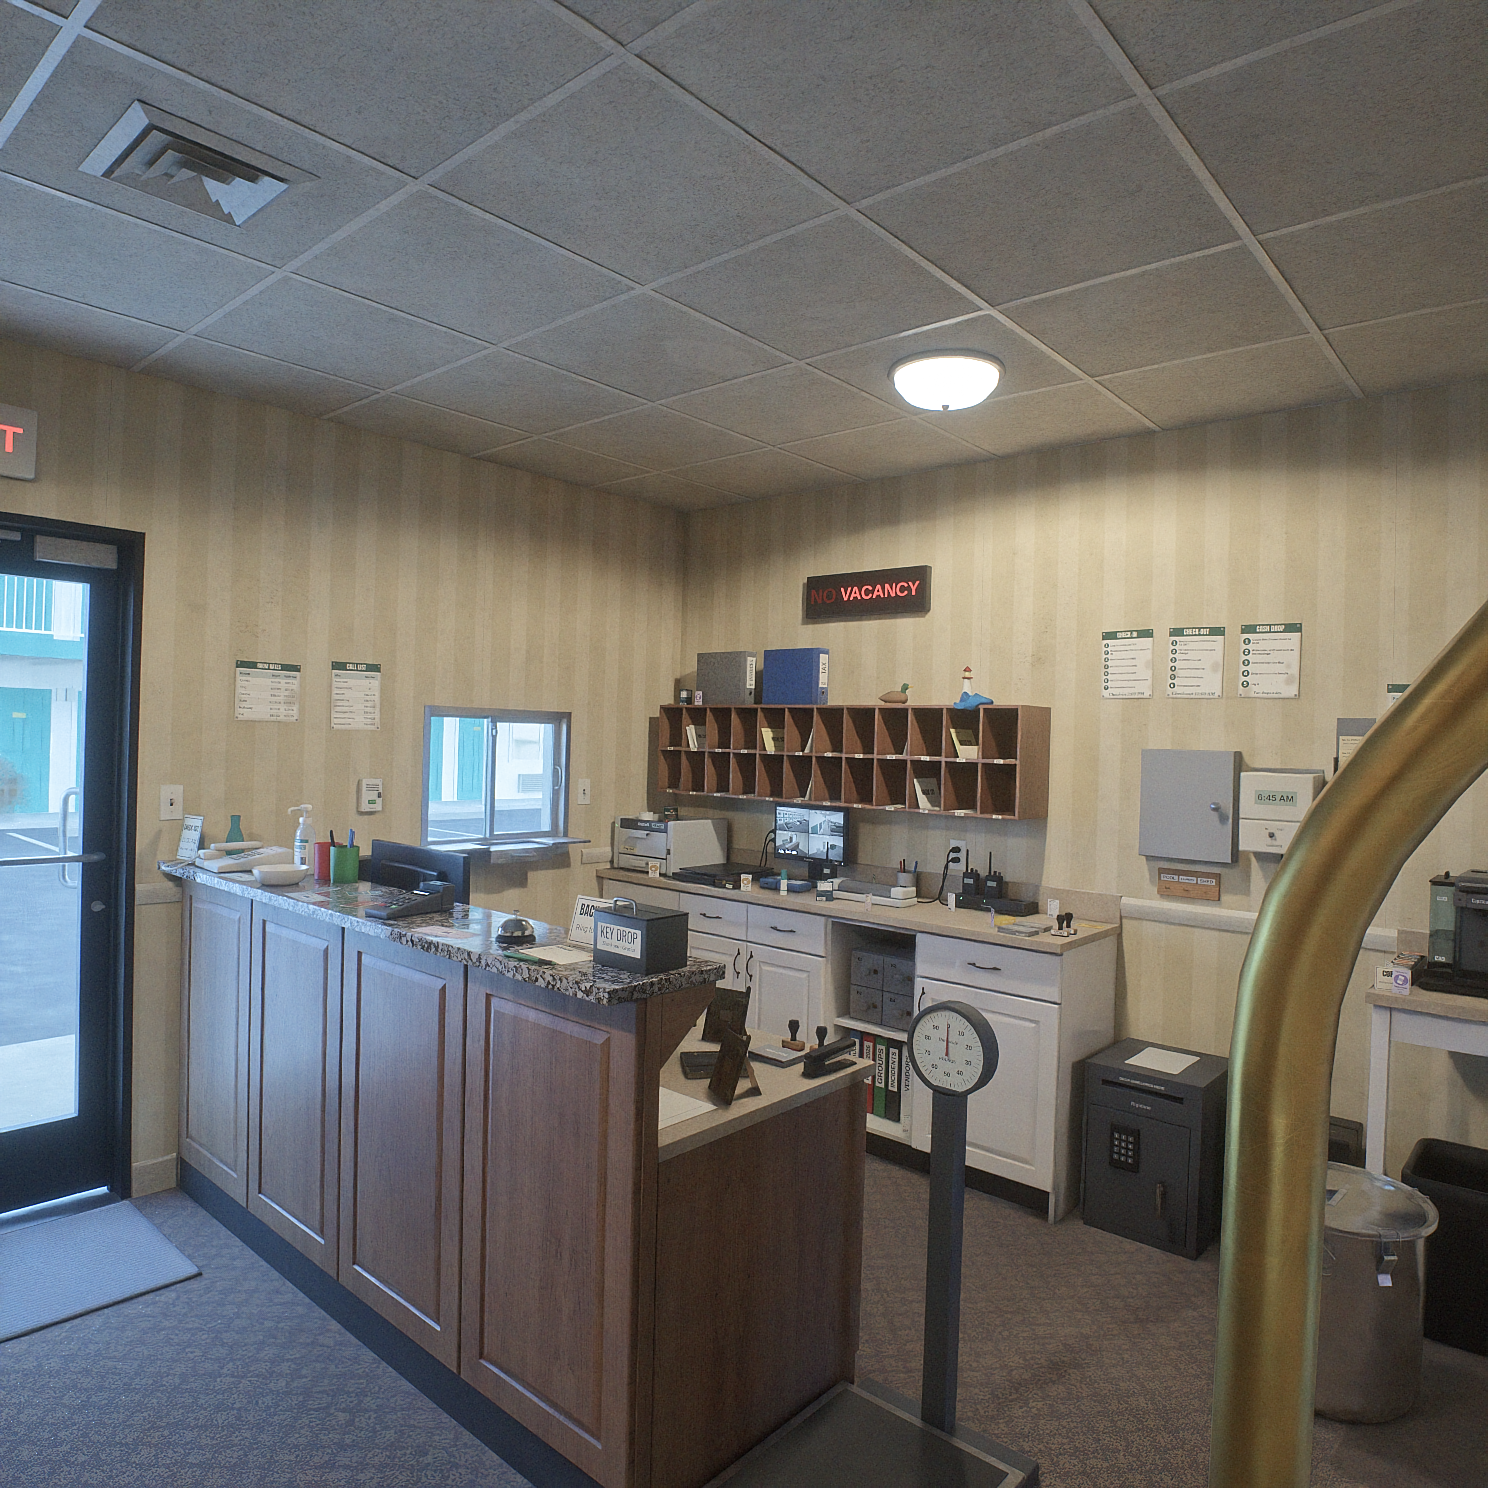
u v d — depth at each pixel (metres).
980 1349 2.486
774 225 2.130
